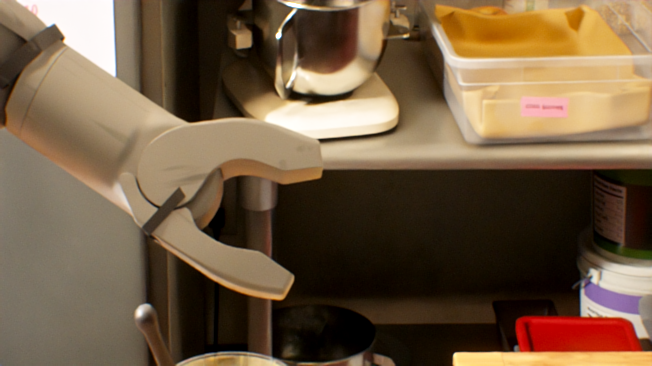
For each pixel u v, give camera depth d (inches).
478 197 137.18
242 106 105.44
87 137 42.56
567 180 136.94
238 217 137.18
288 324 120.49
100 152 42.58
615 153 101.80
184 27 114.53
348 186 136.62
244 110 105.05
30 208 95.55
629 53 109.26
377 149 101.52
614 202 120.37
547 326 117.09
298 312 120.51
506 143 102.04
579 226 138.16
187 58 117.58
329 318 120.62
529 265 139.08
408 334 133.08
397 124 105.11
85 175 43.09
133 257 96.58
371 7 101.06
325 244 138.07
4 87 42.87
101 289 97.13
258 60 110.94
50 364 98.47
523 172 136.64
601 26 116.26
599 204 121.77
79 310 97.49
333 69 101.75
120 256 96.55
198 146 42.24
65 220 95.82
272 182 103.99
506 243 138.45
